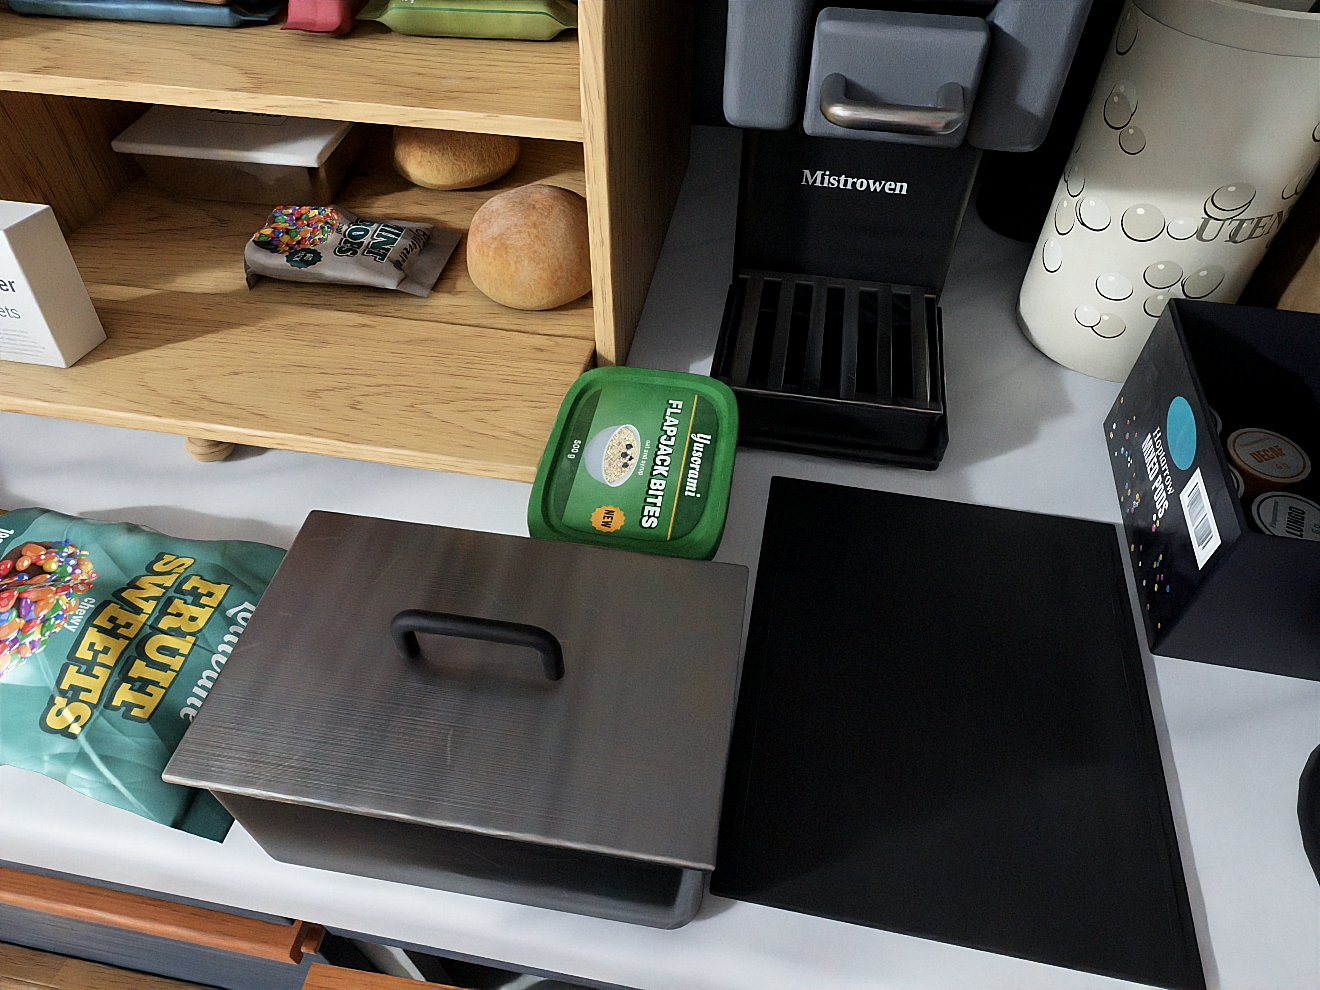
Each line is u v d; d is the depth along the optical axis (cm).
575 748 27.1
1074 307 48.6
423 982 50.2
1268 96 37.8
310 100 42.0
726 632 30.0
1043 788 34.1
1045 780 34.3
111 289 52.1
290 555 32.1
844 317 47.5
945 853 32.4
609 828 25.5
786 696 36.7
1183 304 42.0
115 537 39.4
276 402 43.6
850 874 31.9
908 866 32.1
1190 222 42.5
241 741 27.2
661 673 28.9
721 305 55.6
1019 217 59.2
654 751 27.1
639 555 32.2
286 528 43.2
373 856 29.6
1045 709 36.3
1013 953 30.2
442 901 31.7
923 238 48.0
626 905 29.1
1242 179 40.5
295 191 59.0
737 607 30.6
